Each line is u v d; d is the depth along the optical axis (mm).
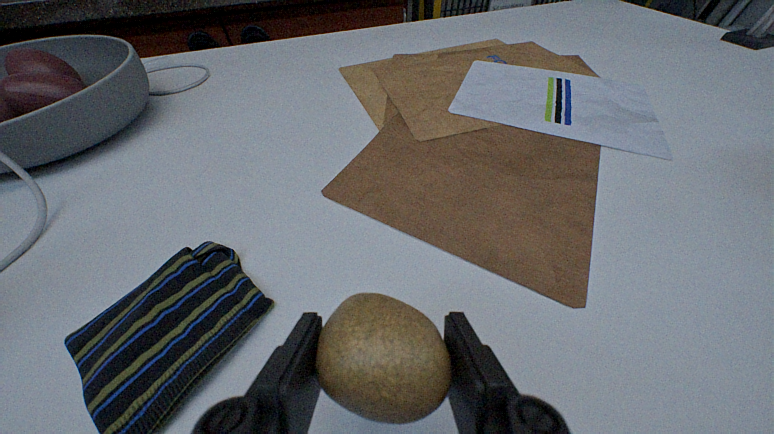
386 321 83
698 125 311
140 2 487
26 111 274
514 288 189
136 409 142
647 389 149
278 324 177
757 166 264
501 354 162
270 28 604
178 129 331
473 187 253
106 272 205
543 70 403
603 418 142
